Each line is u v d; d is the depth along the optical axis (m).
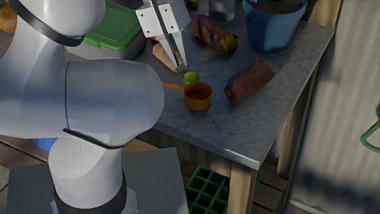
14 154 2.010
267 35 1.365
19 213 1.022
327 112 1.765
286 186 1.951
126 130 0.748
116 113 0.723
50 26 0.672
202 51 1.422
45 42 0.679
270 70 1.307
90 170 0.799
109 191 0.863
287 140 1.815
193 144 1.233
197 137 1.212
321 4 1.465
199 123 1.241
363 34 1.508
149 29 1.254
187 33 1.474
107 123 0.730
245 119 1.253
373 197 1.920
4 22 1.406
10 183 1.069
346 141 1.800
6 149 2.026
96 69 0.731
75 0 0.668
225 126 1.237
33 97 0.707
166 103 1.284
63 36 0.679
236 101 1.294
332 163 1.916
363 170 1.846
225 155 1.204
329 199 2.026
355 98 1.678
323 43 1.457
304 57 1.414
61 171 0.816
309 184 2.032
